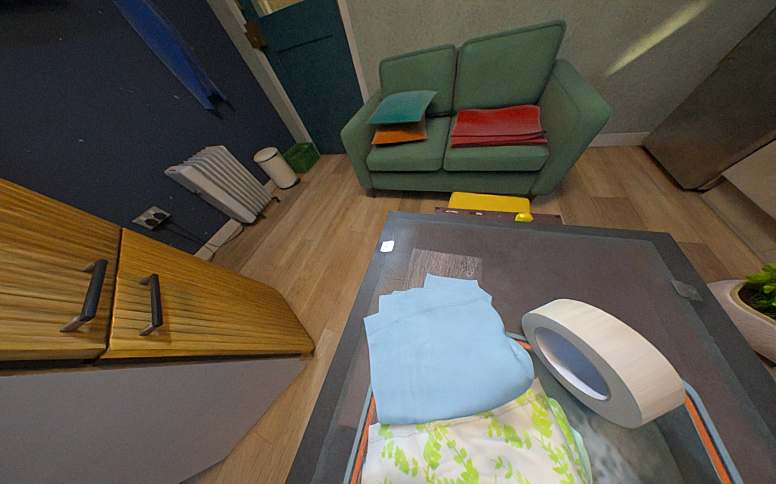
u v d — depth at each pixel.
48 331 0.271
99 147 0.976
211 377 0.491
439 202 1.357
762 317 0.559
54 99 0.853
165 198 1.228
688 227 0.910
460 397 0.209
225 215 1.573
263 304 0.846
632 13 0.890
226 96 1.469
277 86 1.653
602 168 1.245
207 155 1.223
